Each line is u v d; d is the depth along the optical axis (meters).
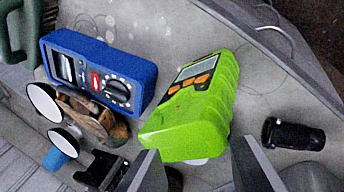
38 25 0.245
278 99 0.231
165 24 0.225
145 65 0.254
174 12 0.213
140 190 0.052
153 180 0.065
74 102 0.279
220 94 0.148
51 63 0.276
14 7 0.211
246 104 0.253
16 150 0.557
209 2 0.211
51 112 0.391
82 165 0.620
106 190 0.395
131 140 0.404
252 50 0.208
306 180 0.246
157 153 0.076
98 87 0.266
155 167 0.070
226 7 0.349
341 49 0.875
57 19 0.276
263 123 0.261
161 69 0.267
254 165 0.050
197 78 0.178
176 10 0.210
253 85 0.233
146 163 0.065
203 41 0.222
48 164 0.467
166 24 0.225
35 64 0.298
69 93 0.242
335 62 0.923
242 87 0.240
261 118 0.258
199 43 0.225
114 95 0.254
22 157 0.554
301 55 0.440
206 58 0.219
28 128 0.599
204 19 0.206
